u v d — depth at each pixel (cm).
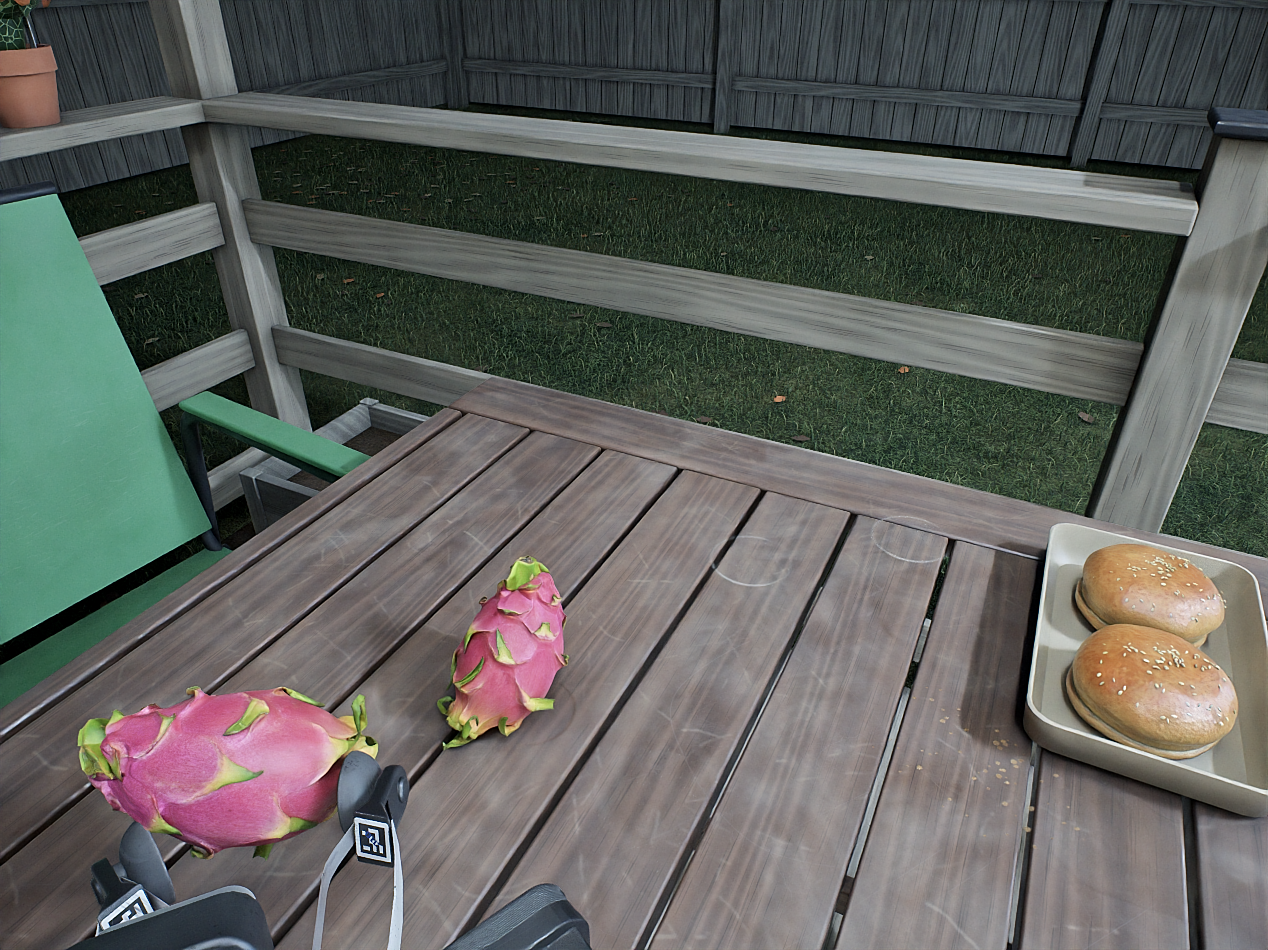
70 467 116.7
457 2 702.2
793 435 247.9
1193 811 54.9
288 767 38.4
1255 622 66.2
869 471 90.3
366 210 455.6
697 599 72.6
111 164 492.5
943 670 65.5
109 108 152.6
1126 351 112.5
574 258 144.7
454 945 16.7
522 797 55.6
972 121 576.8
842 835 53.3
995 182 106.0
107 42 473.6
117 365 121.0
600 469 90.4
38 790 55.8
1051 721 56.7
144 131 150.4
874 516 83.3
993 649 67.5
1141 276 369.5
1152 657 58.7
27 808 54.6
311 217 167.7
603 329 315.5
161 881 36.0
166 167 523.4
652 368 286.7
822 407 263.0
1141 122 534.1
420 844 52.7
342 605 71.7
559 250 145.8
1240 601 70.5
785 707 62.3
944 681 64.5
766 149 122.3
